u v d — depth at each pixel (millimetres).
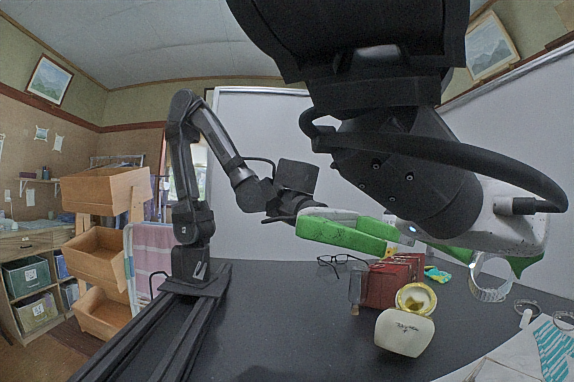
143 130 2140
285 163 398
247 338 314
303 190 387
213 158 806
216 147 428
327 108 77
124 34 1207
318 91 73
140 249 879
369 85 63
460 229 99
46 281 933
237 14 53
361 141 69
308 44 62
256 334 329
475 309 319
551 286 223
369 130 85
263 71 2104
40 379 361
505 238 76
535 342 123
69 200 994
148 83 2117
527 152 358
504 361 136
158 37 1374
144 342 247
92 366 137
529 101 310
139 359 209
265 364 250
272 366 247
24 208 1022
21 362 343
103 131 2086
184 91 432
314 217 278
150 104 2144
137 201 1188
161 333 287
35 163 1140
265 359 262
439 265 682
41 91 1000
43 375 407
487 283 431
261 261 796
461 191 88
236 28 1403
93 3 721
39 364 459
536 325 159
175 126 430
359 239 236
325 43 61
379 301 399
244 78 2194
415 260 456
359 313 401
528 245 64
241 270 677
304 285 571
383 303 392
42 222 1103
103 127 2085
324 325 362
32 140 1058
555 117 220
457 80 1136
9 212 831
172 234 886
